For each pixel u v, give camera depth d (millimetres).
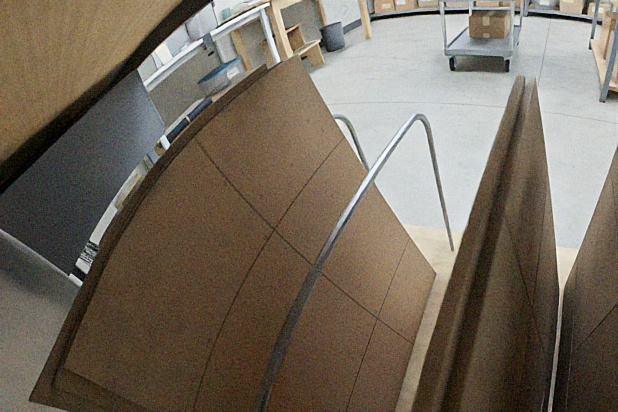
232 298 206
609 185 346
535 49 2052
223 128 186
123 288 91
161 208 132
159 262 130
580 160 1178
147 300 115
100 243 346
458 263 125
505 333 158
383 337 449
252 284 231
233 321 204
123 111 274
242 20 976
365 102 1514
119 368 71
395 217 487
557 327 570
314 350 307
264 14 1112
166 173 133
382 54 2063
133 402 77
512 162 177
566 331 495
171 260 143
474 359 110
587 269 412
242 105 202
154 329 117
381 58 1997
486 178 157
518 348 194
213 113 180
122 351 79
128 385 76
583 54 2037
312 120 298
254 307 231
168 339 130
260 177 238
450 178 1099
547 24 2646
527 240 218
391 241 477
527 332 228
